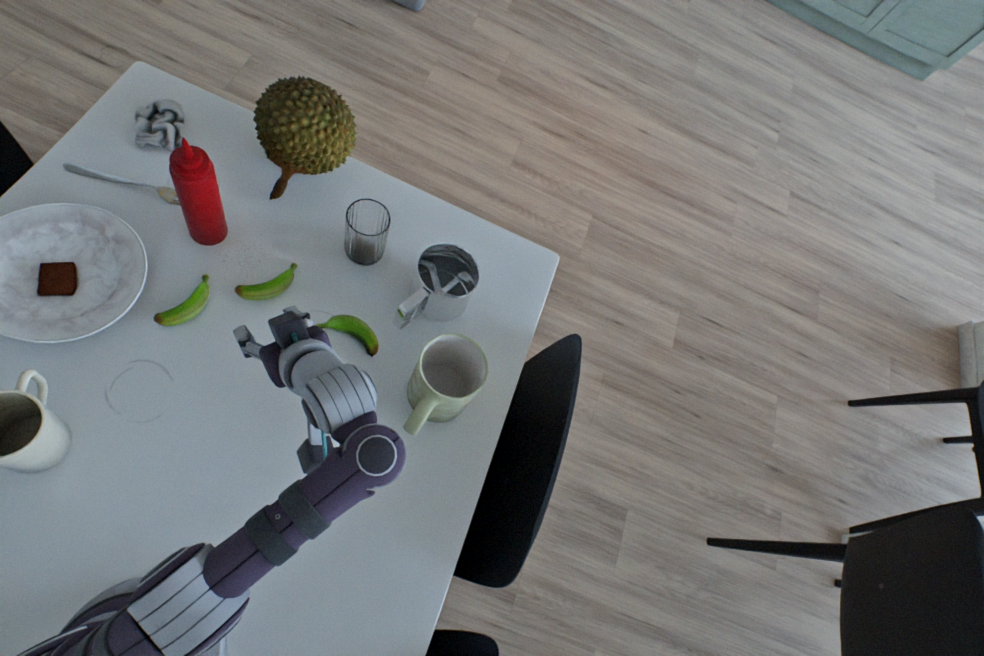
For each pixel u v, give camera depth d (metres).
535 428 0.983
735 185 2.387
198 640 0.357
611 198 2.179
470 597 1.523
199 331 0.850
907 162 2.780
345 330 0.893
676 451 1.849
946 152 2.892
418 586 0.800
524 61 2.328
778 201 2.421
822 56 2.927
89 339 0.805
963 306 2.491
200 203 0.803
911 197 2.685
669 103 2.468
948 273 2.548
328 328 0.903
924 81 3.081
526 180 2.102
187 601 0.359
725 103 2.570
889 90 2.972
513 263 1.042
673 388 1.935
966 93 3.126
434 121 2.089
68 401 0.769
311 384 0.406
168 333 0.837
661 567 1.692
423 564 0.812
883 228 2.545
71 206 0.848
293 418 0.839
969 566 0.992
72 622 0.599
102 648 0.383
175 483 0.767
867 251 2.457
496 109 2.191
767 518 1.846
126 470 0.757
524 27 2.404
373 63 2.114
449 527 0.840
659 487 1.786
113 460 0.758
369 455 0.395
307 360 0.443
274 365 0.478
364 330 0.892
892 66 3.053
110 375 0.795
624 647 1.579
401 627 0.775
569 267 2.008
